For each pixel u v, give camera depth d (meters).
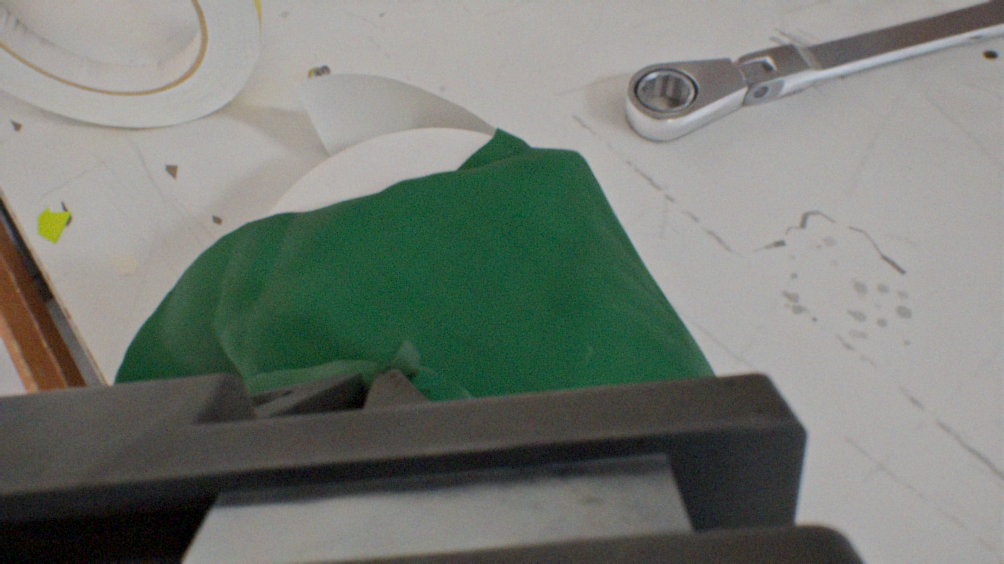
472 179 0.166
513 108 0.260
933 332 0.193
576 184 0.171
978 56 0.245
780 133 0.238
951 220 0.211
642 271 0.176
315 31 0.301
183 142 0.274
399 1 0.304
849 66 0.239
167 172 0.266
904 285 0.202
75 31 0.324
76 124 0.288
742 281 0.209
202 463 0.053
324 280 0.163
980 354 0.188
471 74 0.273
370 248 0.165
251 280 0.168
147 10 0.325
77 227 0.256
